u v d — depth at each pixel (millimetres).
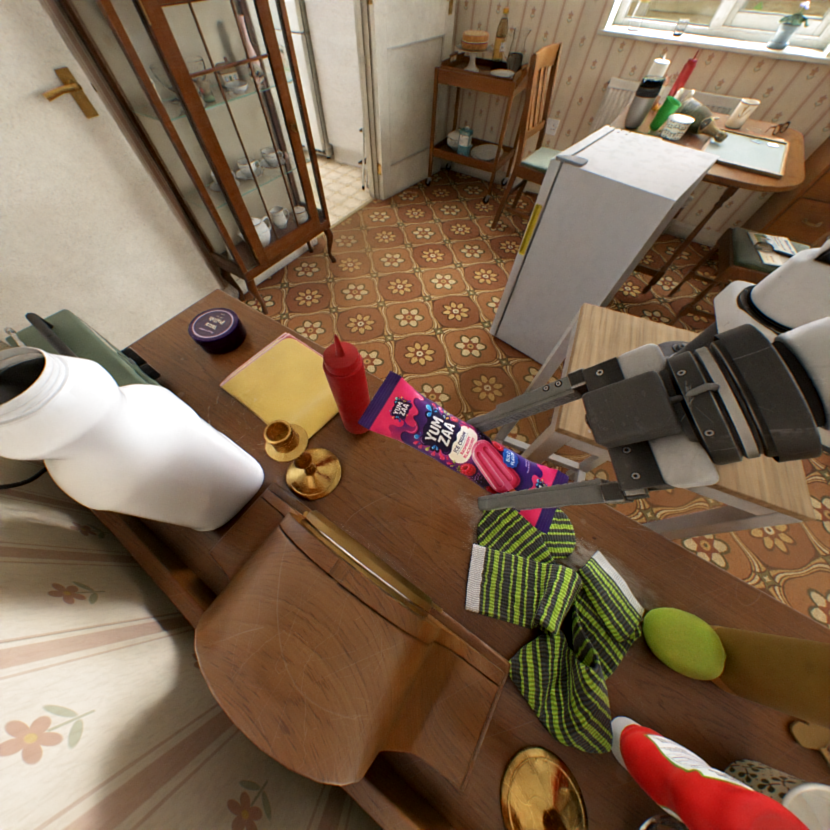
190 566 401
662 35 1762
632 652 359
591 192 1020
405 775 307
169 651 305
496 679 307
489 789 302
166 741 223
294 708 171
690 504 1287
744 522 518
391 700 202
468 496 453
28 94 883
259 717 167
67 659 228
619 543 421
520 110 2330
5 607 231
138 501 274
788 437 119
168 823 181
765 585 1134
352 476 467
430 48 2102
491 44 2160
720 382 131
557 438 545
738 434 130
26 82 871
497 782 305
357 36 1845
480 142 2585
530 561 400
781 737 323
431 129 2371
